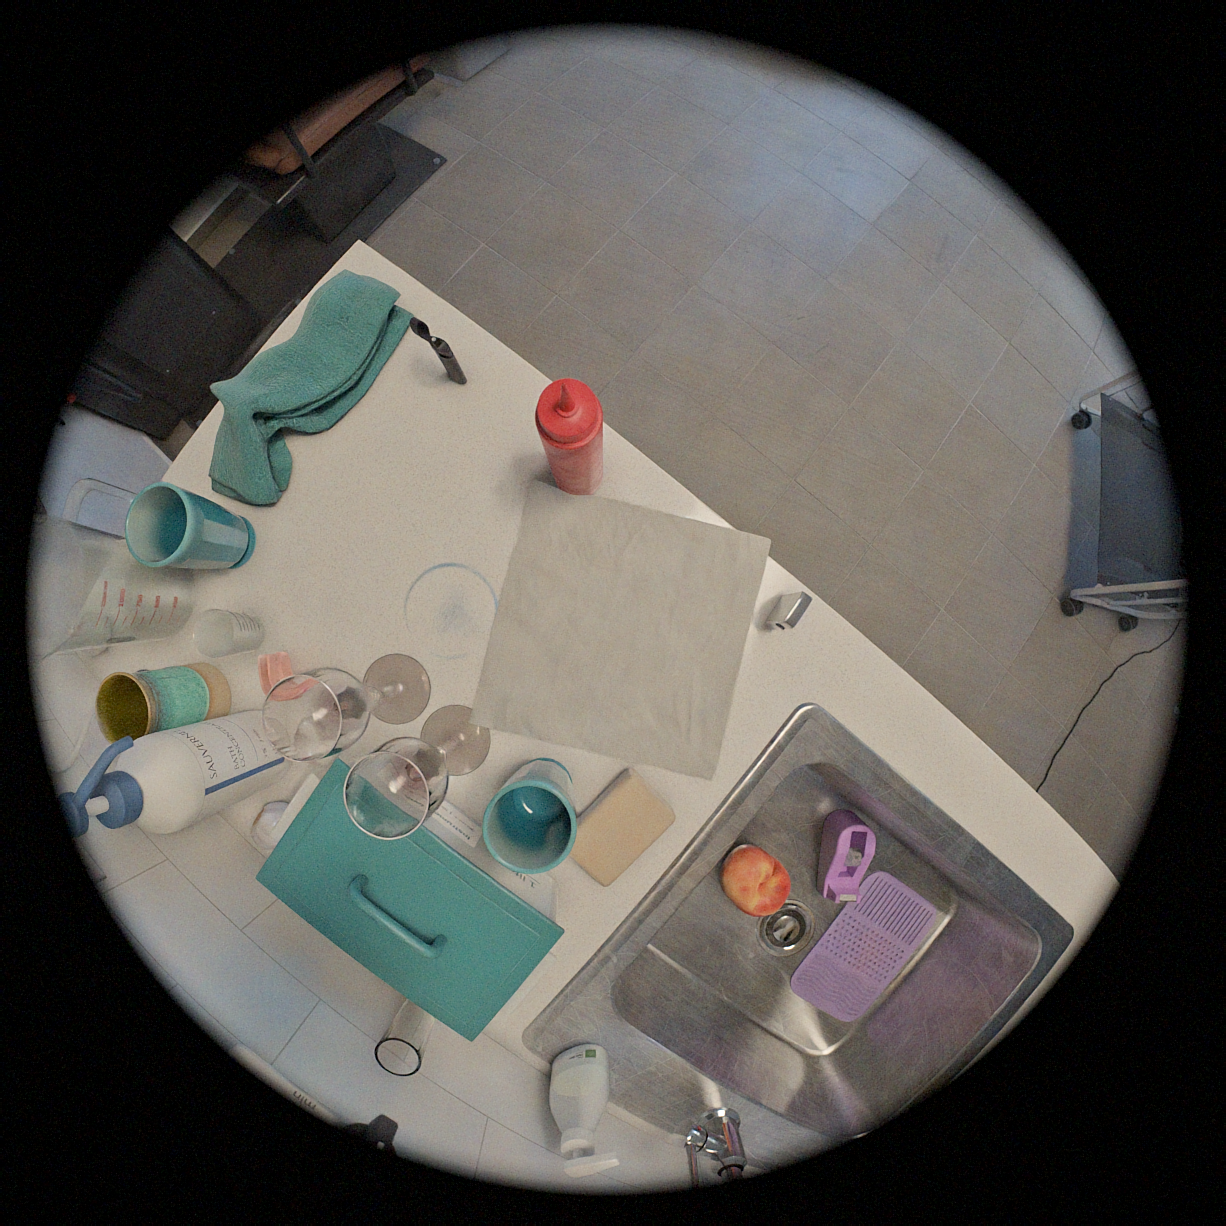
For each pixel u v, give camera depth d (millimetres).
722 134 1492
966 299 1486
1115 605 1362
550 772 457
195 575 529
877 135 1504
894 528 1456
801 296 1475
